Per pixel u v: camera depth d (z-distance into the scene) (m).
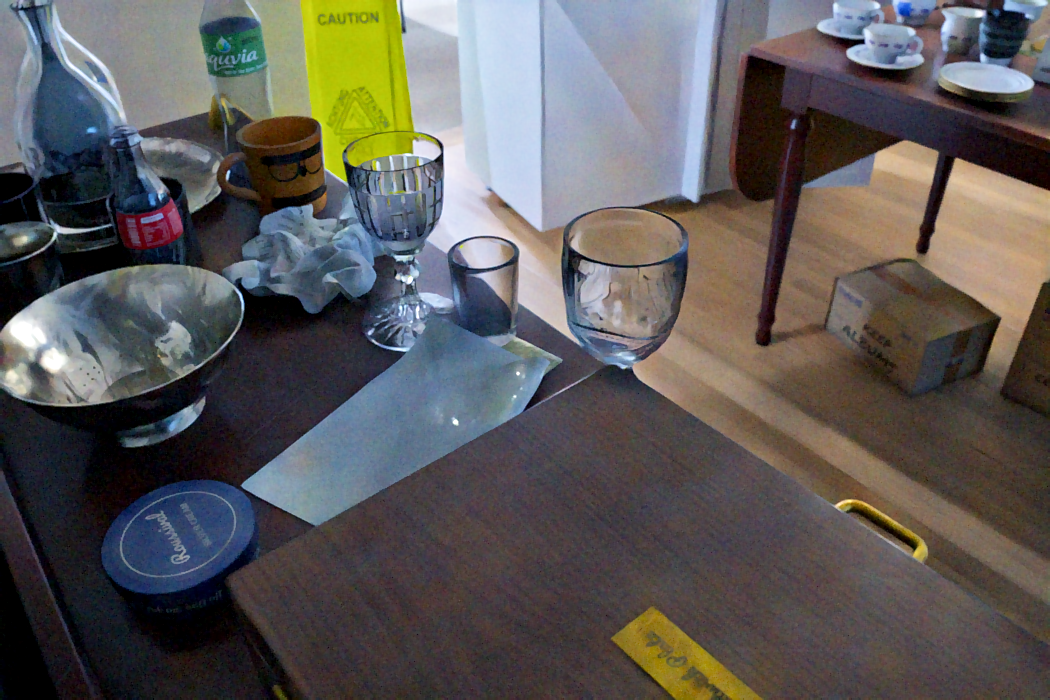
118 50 2.378
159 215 0.724
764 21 2.447
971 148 1.541
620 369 0.555
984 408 1.977
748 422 1.954
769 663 0.381
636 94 2.446
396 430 0.651
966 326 1.962
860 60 1.619
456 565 0.429
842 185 2.755
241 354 0.738
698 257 2.550
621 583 0.418
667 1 2.333
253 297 0.811
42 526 0.580
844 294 2.135
